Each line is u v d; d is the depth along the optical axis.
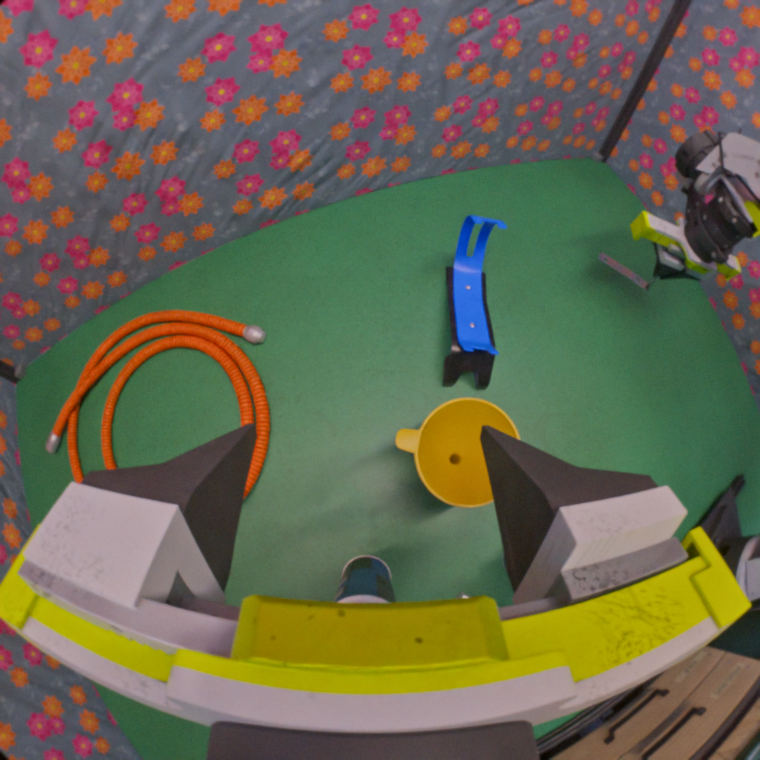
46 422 0.369
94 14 0.094
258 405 0.382
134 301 0.436
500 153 0.515
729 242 0.223
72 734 0.139
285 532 0.354
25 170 0.174
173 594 0.057
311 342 0.423
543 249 0.485
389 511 0.367
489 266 0.468
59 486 0.342
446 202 0.504
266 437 0.373
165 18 0.140
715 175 0.200
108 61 0.146
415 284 0.453
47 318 0.360
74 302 0.377
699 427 0.406
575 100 0.416
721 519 0.319
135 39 0.143
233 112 0.284
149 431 0.379
